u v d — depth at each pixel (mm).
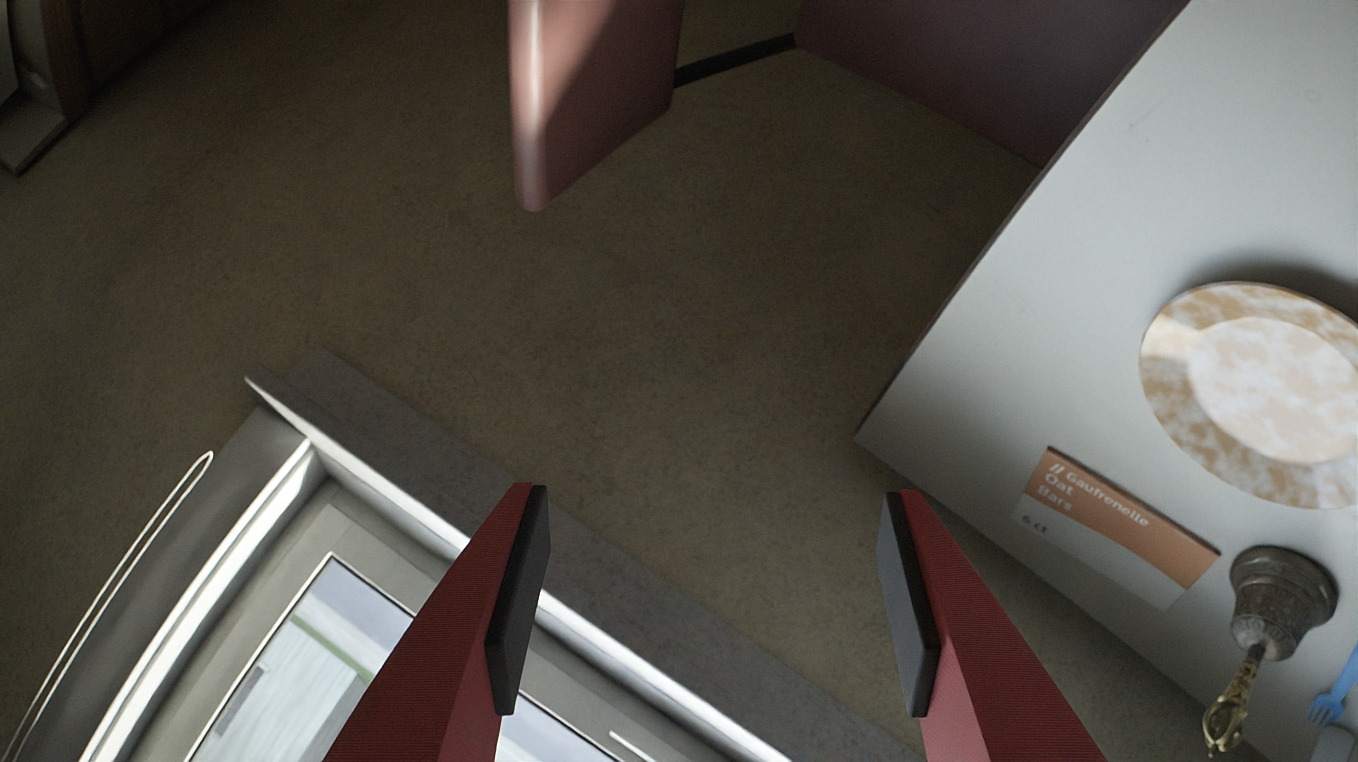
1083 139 504
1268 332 560
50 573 650
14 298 630
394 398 790
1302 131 423
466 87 865
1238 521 746
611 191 911
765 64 1007
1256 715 978
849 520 947
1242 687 735
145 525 696
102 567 675
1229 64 408
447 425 820
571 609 788
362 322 798
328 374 768
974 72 748
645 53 626
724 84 981
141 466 698
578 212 894
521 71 525
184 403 720
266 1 769
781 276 964
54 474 656
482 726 92
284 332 766
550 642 889
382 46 830
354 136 810
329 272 789
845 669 922
